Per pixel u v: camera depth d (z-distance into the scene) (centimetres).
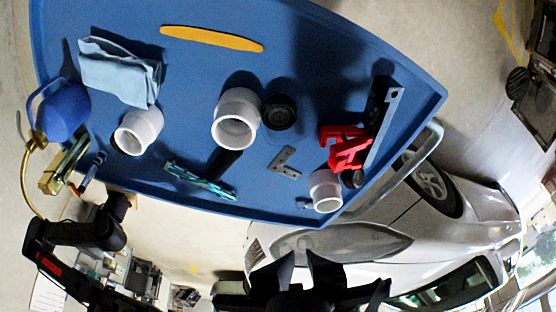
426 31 79.4
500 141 138.6
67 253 149.8
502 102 104.8
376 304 12.0
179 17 17.1
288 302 12.4
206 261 338.9
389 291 13.2
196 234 243.1
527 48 61.6
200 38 18.9
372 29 82.9
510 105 105.5
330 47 20.6
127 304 19.9
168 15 16.7
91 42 15.2
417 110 26.3
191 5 16.3
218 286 348.5
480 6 58.8
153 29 17.5
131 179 36.3
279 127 23.8
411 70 19.9
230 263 341.1
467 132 130.4
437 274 93.3
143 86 18.7
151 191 37.3
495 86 95.7
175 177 35.8
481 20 65.0
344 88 24.3
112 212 33.7
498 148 146.5
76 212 181.4
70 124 18.6
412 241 70.0
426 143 30.8
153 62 19.7
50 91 18.8
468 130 128.8
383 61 21.5
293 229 88.5
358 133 26.4
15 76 56.8
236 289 340.9
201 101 25.0
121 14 15.1
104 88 17.9
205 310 1000.6
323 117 27.5
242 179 36.4
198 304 1014.3
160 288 486.9
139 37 17.7
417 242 69.0
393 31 82.4
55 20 11.8
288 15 18.0
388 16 77.0
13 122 66.5
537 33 44.5
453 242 72.0
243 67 22.1
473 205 104.5
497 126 124.1
